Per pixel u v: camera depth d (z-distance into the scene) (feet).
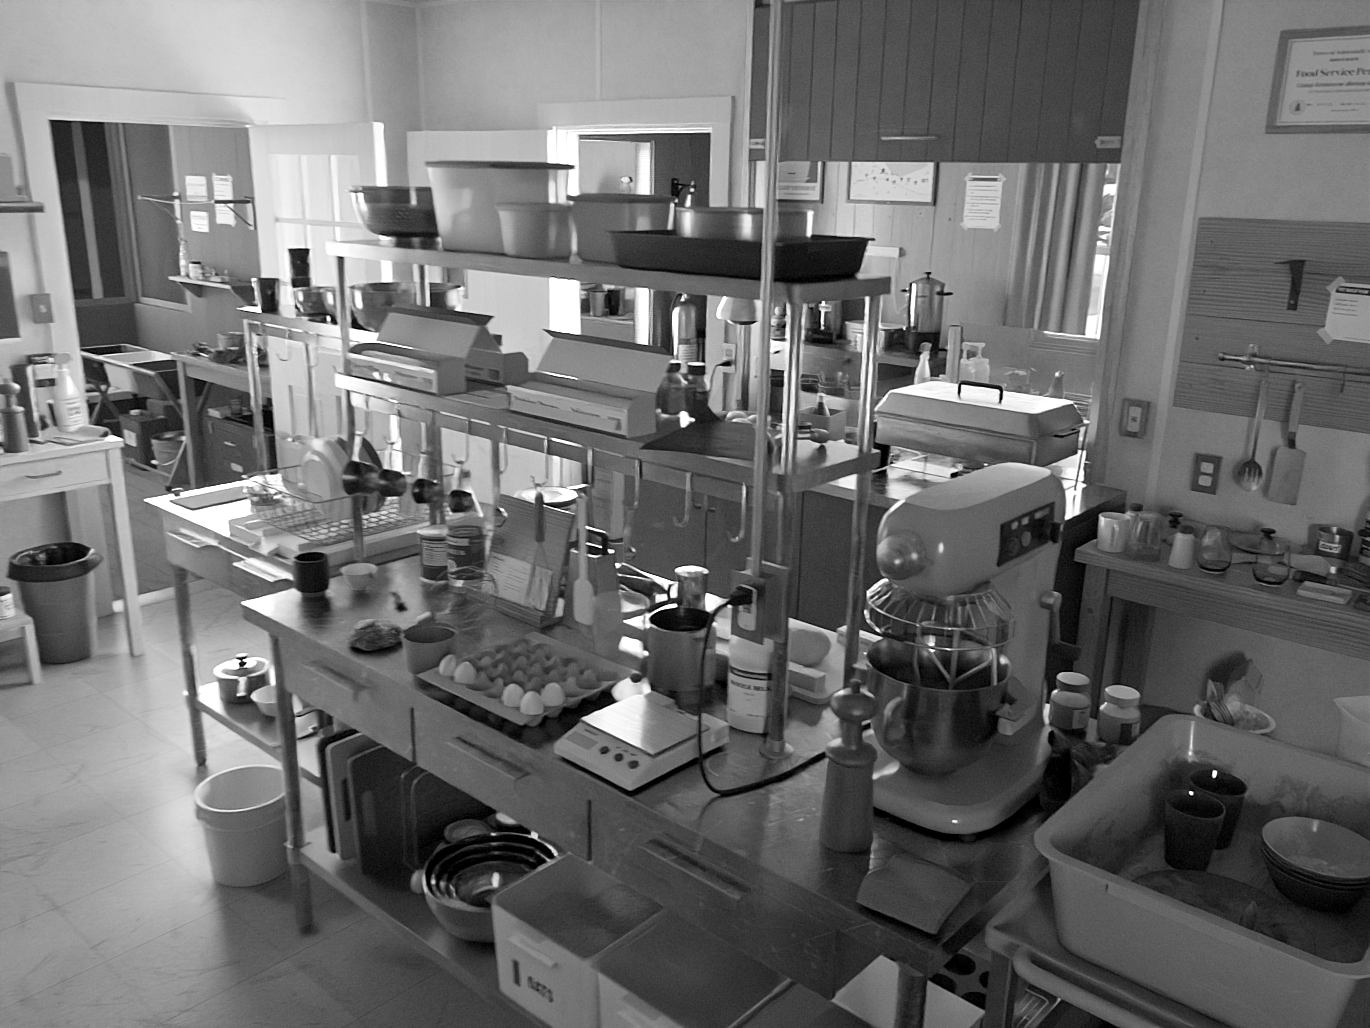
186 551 10.873
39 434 14.170
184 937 9.373
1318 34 9.812
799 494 12.187
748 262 5.907
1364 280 9.941
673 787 6.149
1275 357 10.539
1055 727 6.902
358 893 8.634
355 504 9.024
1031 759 6.202
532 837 8.680
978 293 21.311
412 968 9.058
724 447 6.600
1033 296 20.330
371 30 17.235
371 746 8.963
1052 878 4.779
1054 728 6.576
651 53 14.825
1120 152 10.991
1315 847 5.360
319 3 16.549
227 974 8.953
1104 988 4.544
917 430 11.447
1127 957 4.624
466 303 17.711
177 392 22.041
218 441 21.429
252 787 10.534
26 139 14.088
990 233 20.914
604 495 19.522
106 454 13.939
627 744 6.292
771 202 5.594
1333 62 9.808
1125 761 5.424
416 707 7.270
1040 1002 7.512
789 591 6.256
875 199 22.336
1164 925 4.451
